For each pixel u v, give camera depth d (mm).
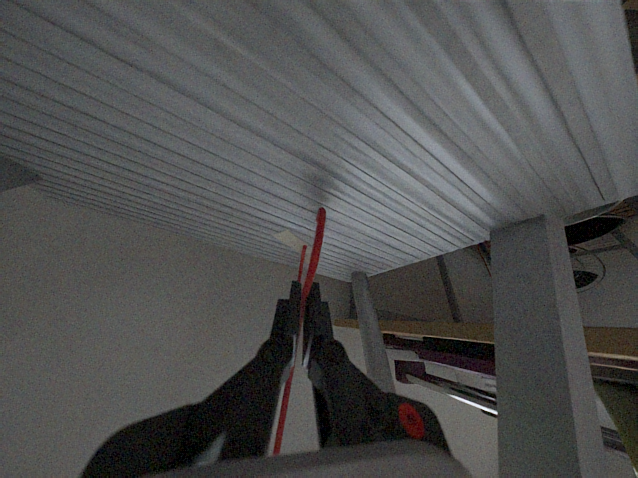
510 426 76
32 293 234
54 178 118
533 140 61
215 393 51
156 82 59
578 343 82
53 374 216
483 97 51
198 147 81
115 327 258
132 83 61
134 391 241
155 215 149
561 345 72
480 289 1006
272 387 51
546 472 65
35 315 227
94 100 67
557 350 72
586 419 71
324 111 61
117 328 258
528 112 54
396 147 70
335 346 69
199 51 51
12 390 198
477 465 469
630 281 815
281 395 322
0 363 201
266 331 356
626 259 843
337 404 51
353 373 60
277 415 306
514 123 56
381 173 82
